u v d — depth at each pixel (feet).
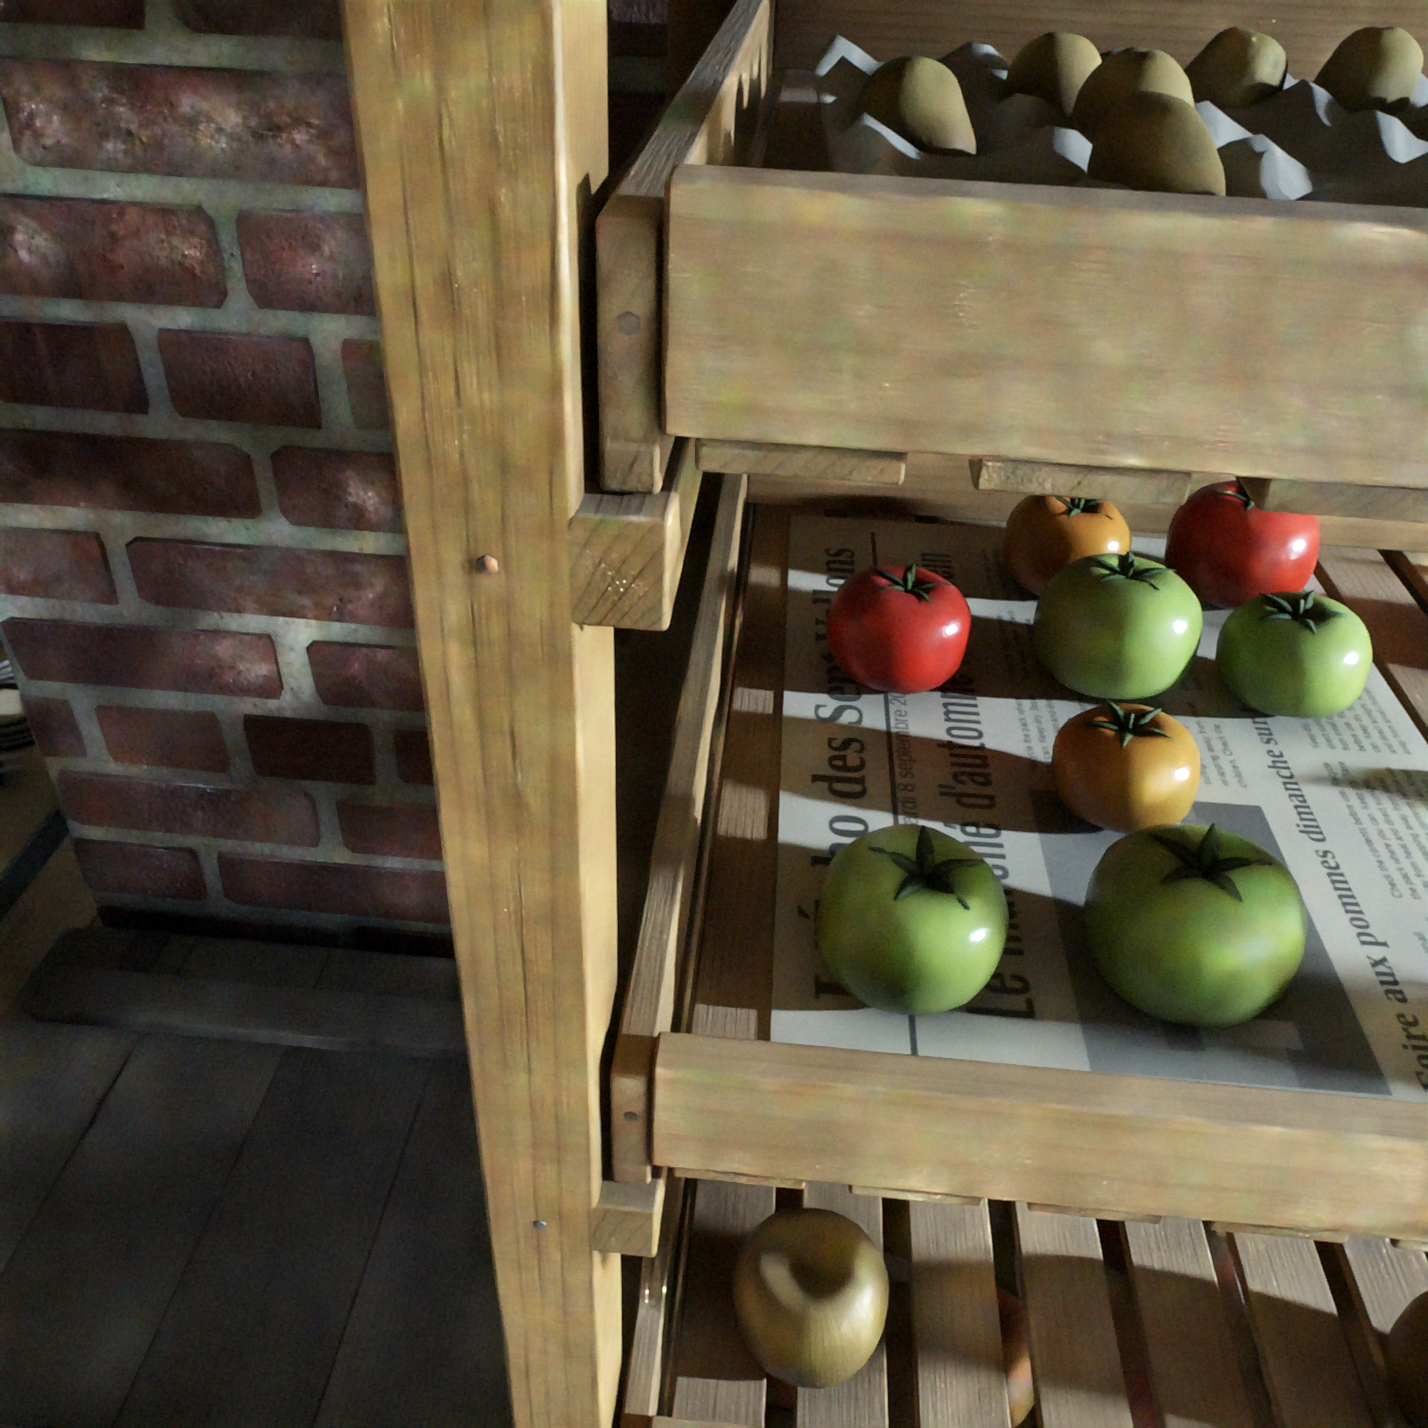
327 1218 2.682
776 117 1.598
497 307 0.693
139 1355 2.431
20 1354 2.423
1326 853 1.598
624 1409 1.608
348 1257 2.612
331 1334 2.478
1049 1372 1.791
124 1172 2.753
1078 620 1.770
